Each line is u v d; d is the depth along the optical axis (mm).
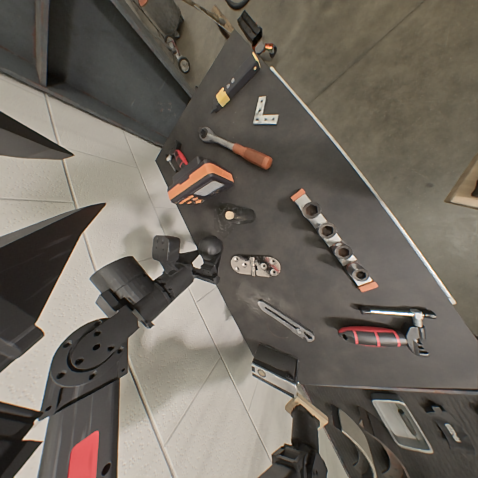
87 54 367
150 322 192
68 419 102
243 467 310
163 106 579
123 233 366
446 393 316
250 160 291
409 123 775
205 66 1432
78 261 270
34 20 290
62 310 224
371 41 801
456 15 632
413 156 786
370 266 228
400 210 847
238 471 299
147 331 305
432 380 202
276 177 289
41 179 280
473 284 724
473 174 155
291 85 1060
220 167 286
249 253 344
